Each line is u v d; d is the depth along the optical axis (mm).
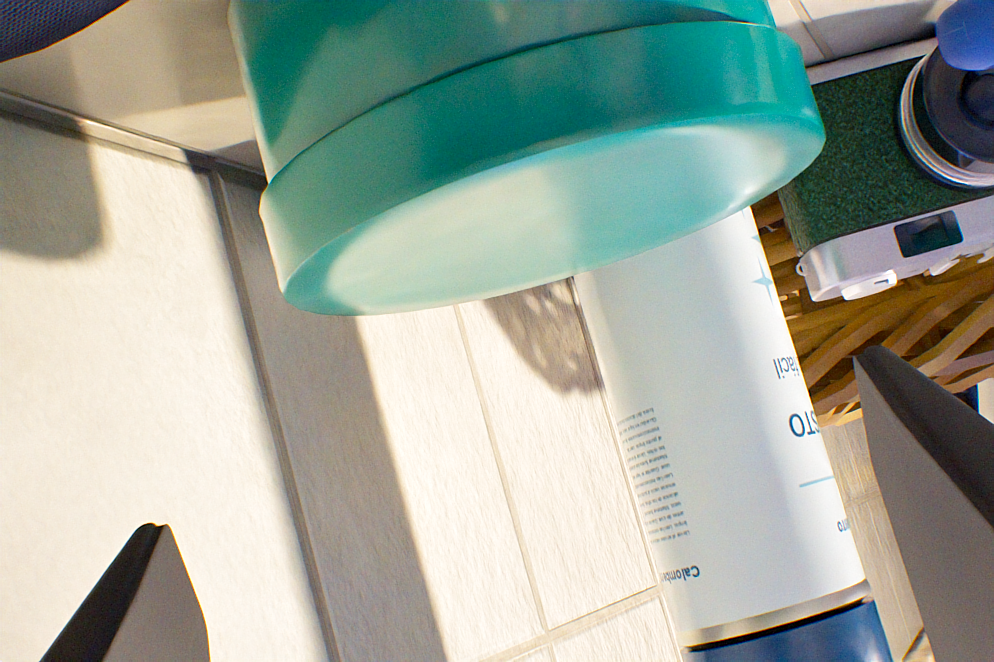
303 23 262
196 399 342
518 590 490
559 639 510
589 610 549
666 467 402
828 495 402
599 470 615
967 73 423
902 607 1343
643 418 406
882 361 121
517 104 241
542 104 240
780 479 394
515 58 242
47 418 289
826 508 399
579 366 636
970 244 446
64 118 328
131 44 297
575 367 630
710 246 405
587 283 419
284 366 388
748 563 390
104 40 292
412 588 416
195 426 338
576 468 588
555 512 548
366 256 276
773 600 387
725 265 405
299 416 386
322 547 376
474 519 474
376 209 249
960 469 102
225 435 349
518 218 281
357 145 251
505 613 473
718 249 405
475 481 485
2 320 286
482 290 339
